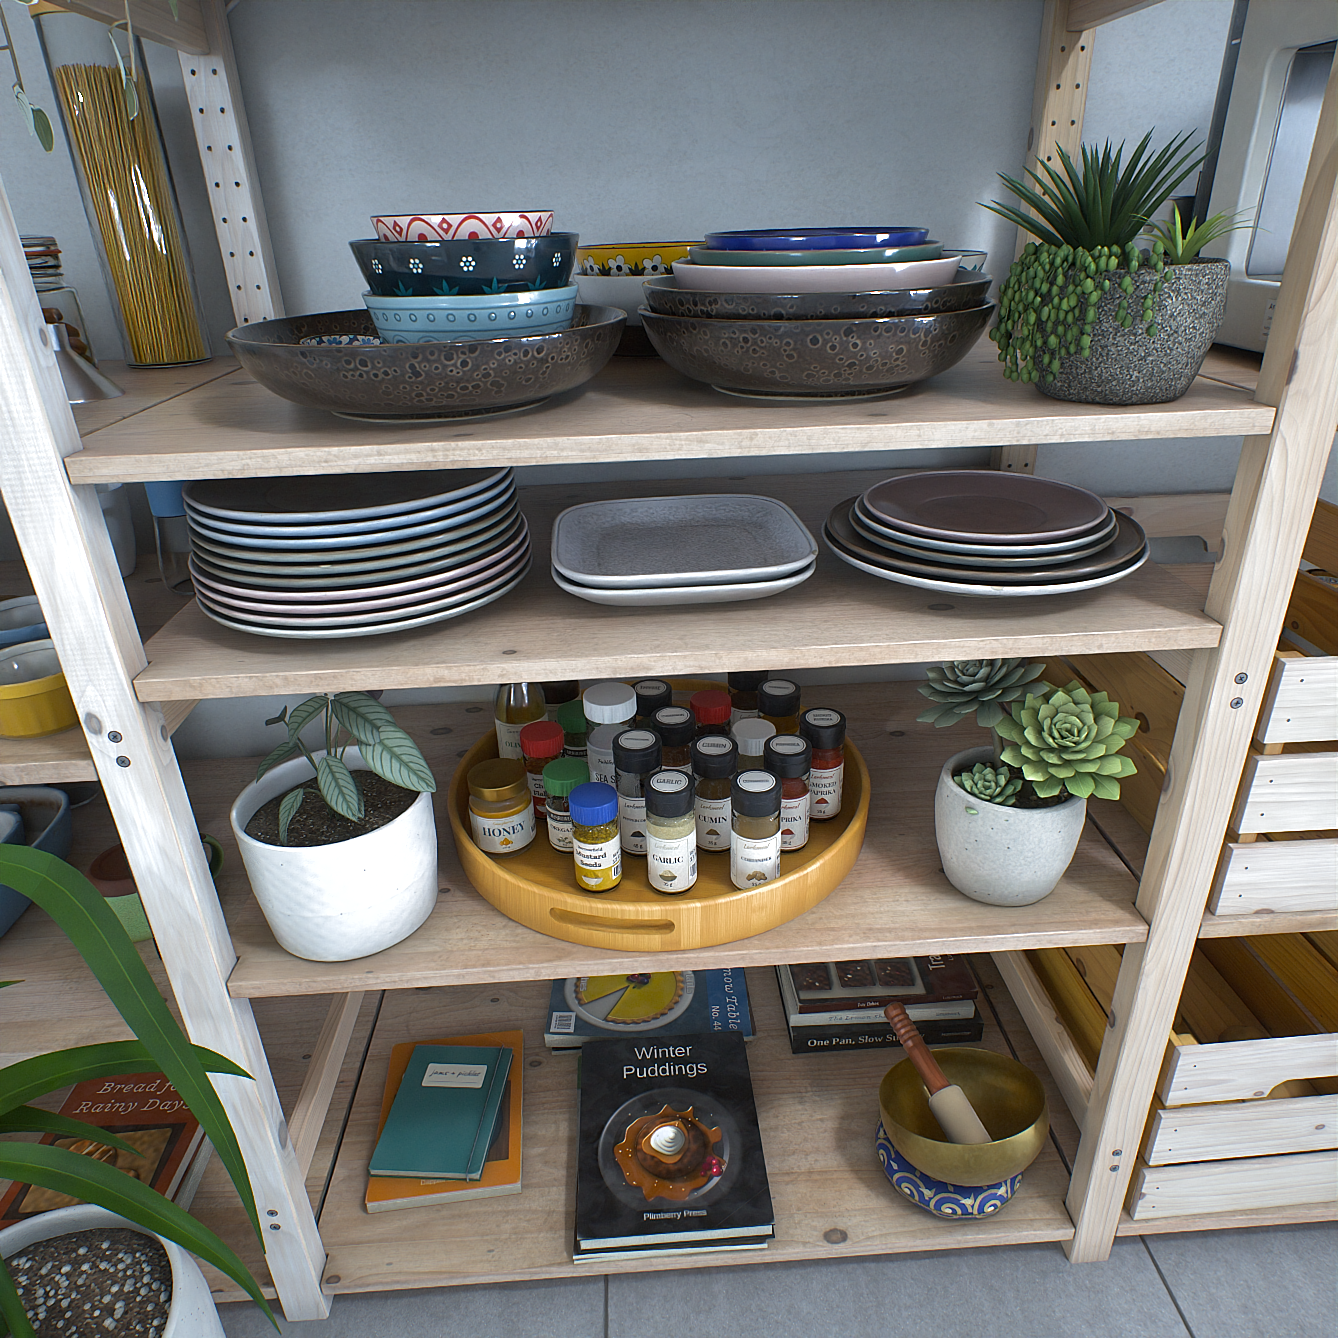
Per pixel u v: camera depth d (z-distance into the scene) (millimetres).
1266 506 670
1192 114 1018
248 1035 851
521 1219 1050
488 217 629
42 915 995
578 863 874
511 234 645
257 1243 1034
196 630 762
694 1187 1038
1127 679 984
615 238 1040
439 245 616
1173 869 809
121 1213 575
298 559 677
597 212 1028
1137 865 915
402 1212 1061
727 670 705
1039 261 652
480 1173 1079
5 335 577
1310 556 1136
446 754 1141
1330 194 586
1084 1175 996
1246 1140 983
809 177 1024
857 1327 991
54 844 1037
